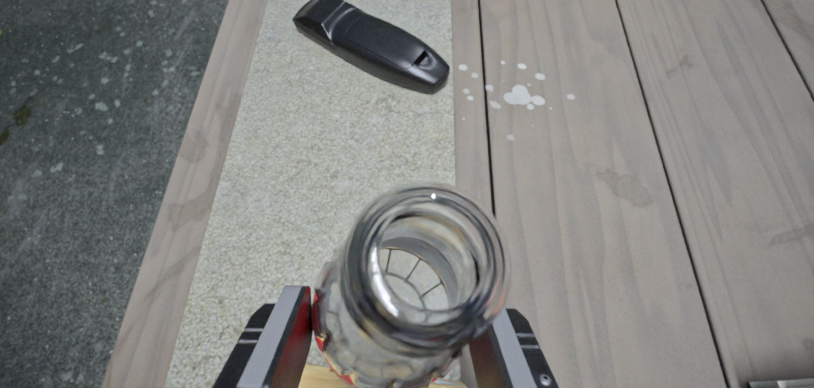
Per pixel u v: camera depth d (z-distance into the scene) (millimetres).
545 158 335
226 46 418
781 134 332
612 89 362
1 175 1252
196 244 321
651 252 295
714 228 300
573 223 309
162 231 328
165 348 286
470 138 349
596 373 262
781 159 322
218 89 392
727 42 379
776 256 288
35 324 1035
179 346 285
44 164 1259
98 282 1075
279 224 322
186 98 1345
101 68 1433
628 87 362
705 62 370
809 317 269
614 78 368
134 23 1528
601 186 321
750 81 357
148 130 1294
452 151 343
